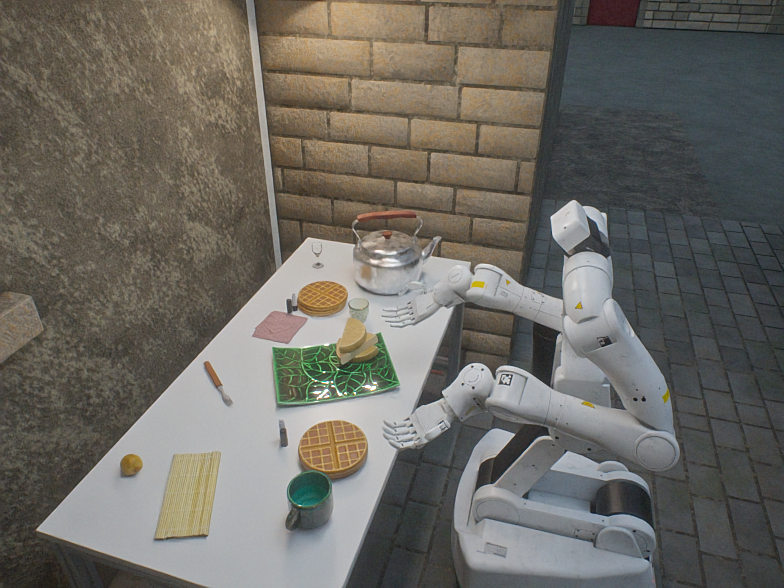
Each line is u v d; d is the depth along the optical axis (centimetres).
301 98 243.3
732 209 453.7
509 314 267.7
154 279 196.3
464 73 219.9
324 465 145.0
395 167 246.9
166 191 195.3
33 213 146.3
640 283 360.5
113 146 169.0
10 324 135.3
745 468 240.0
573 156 551.0
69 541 131.5
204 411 165.9
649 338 313.7
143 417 163.9
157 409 166.6
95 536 132.5
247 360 184.9
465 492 190.8
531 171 231.2
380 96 233.4
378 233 220.4
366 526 135.0
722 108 691.0
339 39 227.1
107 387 182.2
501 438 203.0
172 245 203.0
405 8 214.2
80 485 144.4
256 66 238.6
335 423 157.0
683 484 233.3
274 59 238.0
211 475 145.8
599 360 117.0
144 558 128.0
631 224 430.0
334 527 134.6
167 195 196.1
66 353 163.8
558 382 145.5
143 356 196.9
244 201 246.0
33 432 156.9
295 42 232.1
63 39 147.0
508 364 282.0
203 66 204.4
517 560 164.6
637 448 117.9
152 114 182.9
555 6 200.6
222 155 224.5
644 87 774.8
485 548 167.7
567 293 122.3
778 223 433.2
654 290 354.2
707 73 843.9
